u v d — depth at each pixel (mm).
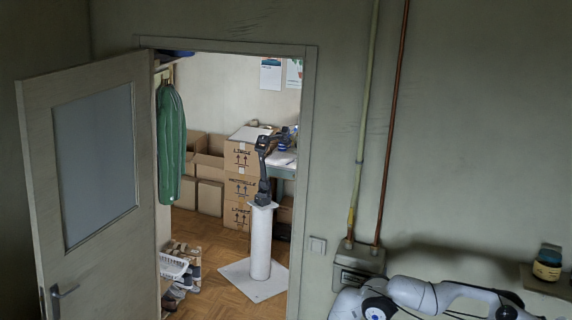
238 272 4059
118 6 2570
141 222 2725
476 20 1814
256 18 2223
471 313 2112
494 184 1933
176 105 3404
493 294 1708
